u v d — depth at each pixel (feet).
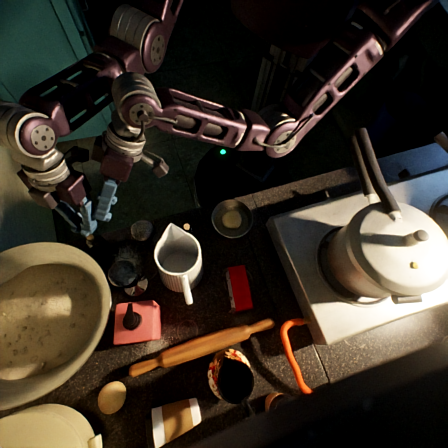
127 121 1.564
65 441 1.809
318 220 2.536
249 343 2.423
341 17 2.028
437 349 0.354
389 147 5.569
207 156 5.212
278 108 2.087
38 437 1.789
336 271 2.186
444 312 2.679
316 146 6.568
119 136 1.654
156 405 2.218
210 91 6.859
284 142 2.078
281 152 2.166
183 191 5.856
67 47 4.180
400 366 0.332
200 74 7.012
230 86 6.970
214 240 2.717
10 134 1.423
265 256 2.707
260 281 2.617
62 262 2.471
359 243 1.882
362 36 1.807
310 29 2.134
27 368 2.202
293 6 2.059
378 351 2.503
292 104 2.062
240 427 0.315
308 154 6.471
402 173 2.972
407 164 3.235
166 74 6.908
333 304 2.283
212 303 2.509
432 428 0.268
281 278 2.645
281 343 2.447
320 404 0.297
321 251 2.426
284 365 2.391
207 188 4.977
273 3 2.115
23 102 1.555
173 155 6.141
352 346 2.496
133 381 2.258
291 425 0.273
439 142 2.397
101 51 1.852
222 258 2.661
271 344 2.436
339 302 2.293
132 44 1.932
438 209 2.614
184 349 2.243
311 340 2.484
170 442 2.152
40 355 2.221
